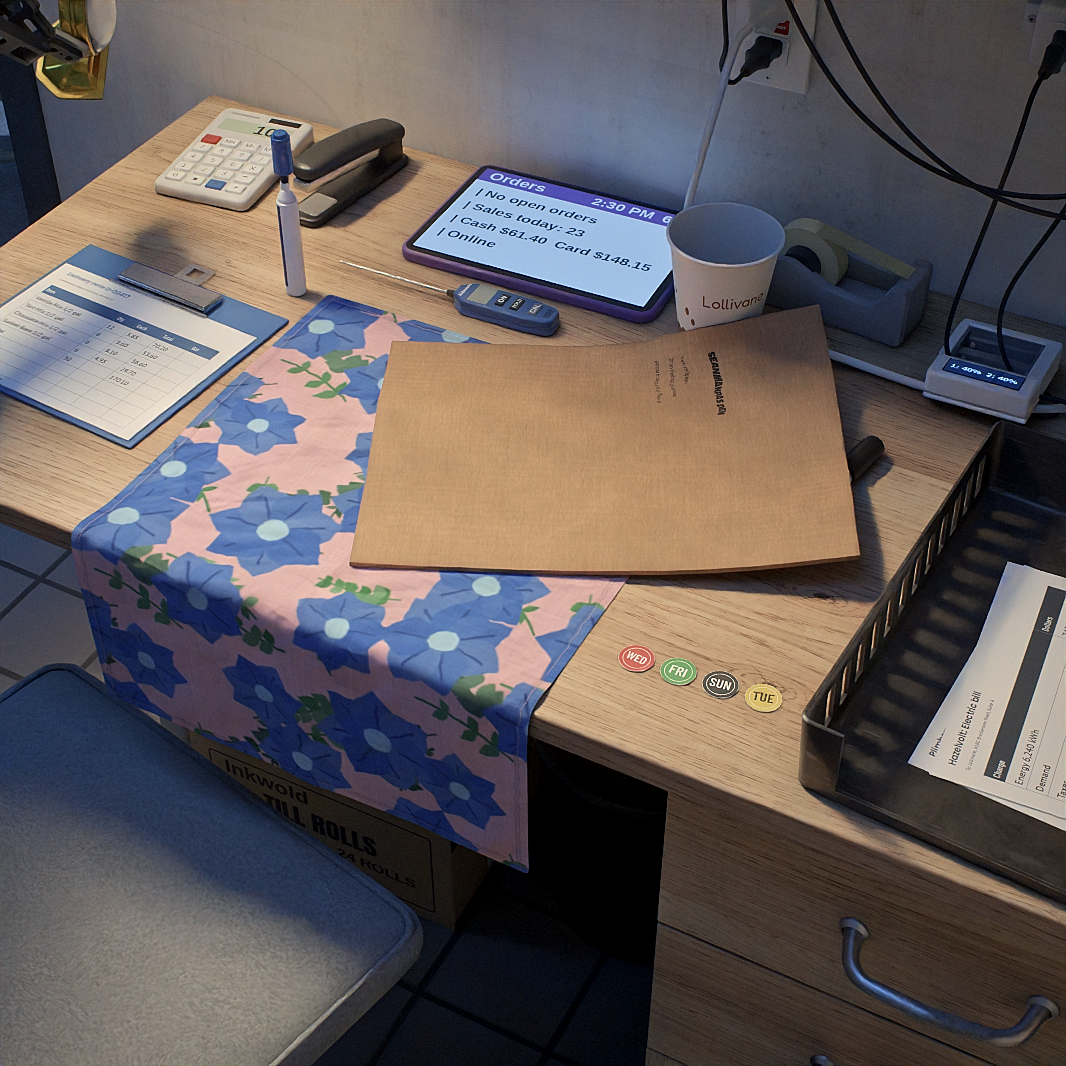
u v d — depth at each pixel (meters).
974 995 1.111
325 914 1.338
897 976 1.138
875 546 1.241
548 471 1.293
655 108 1.519
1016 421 1.322
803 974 1.188
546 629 1.178
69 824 1.396
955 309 1.321
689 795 1.094
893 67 1.386
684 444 1.316
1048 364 1.347
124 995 1.287
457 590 1.207
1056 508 1.261
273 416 1.354
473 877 1.868
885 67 1.389
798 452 1.293
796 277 1.434
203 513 1.268
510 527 1.247
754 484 1.278
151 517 1.264
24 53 1.345
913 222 1.464
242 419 1.352
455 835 1.248
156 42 1.758
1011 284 1.288
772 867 1.131
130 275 1.486
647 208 1.564
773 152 1.488
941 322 1.449
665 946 1.249
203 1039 1.255
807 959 1.175
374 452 1.307
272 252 1.532
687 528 1.239
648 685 1.140
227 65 1.731
